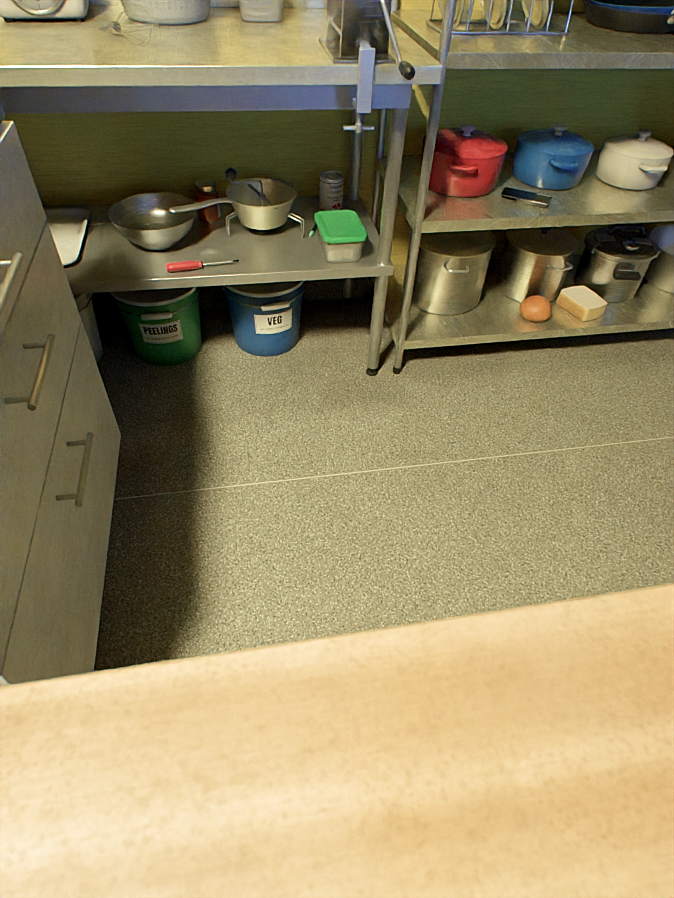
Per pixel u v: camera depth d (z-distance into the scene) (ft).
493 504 4.974
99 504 3.939
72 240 5.257
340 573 4.438
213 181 5.495
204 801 0.727
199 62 3.591
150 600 4.219
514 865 0.693
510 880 0.683
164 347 5.908
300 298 6.056
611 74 5.858
